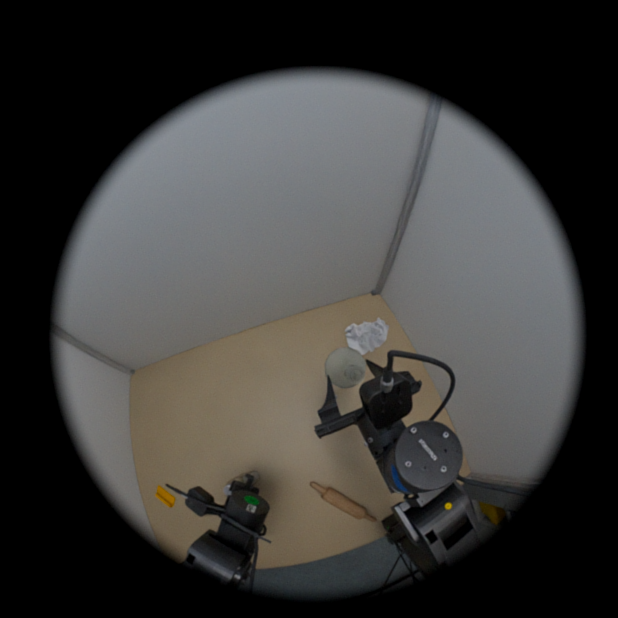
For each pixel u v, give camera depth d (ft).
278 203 1.055
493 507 1.757
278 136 0.647
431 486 0.291
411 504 0.379
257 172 0.812
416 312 1.845
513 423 0.823
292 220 1.214
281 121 0.566
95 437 0.838
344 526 1.136
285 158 0.787
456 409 1.514
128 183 0.452
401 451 0.385
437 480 0.297
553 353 0.508
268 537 1.051
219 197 0.854
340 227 1.407
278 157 0.769
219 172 0.716
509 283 0.750
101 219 0.482
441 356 1.628
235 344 2.082
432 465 0.331
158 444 1.418
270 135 0.628
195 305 1.524
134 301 1.115
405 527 0.348
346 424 0.741
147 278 1.038
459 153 0.616
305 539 1.060
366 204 1.260
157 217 0.740
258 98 0.401
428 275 1.492
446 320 1.446
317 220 1.282
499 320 0.903
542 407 0.577
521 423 0.746
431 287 1.509
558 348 0.470
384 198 1.238
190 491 0.651
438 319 1.547
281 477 1.399
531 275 0.575
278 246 1.377
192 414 1.649
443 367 0.419
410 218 1.401
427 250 1.383
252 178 0.835
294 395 1.807
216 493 1.250
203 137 0.490
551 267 0.426
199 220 0.919
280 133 0.633
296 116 0.557
